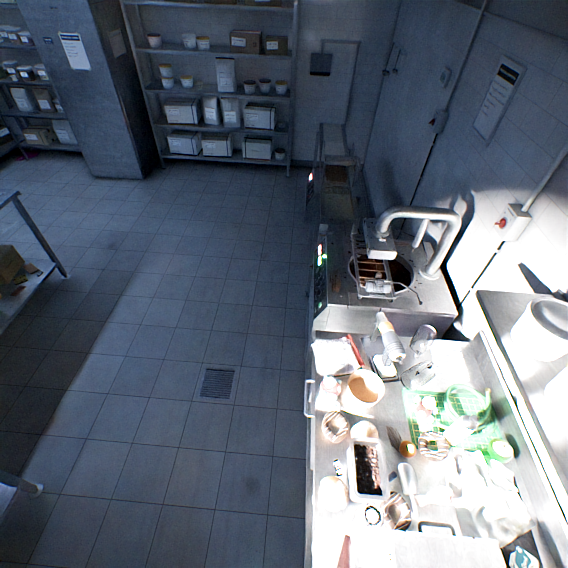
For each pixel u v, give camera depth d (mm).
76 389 2242
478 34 1724
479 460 1175
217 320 2694
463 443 1218
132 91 3766
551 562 986
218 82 3729
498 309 1037
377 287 1573
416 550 886
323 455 1176
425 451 1163
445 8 2178
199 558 1643
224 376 2343
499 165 1454
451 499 1054
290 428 2103
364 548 996
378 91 3893
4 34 3591
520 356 917
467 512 1055
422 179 2354
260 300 2862
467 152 1744
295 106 4087
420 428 1252
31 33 3113
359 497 992
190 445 2013
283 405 2208
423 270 1787
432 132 2237
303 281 3044
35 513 1751
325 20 3445
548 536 1015
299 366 2419
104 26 3166
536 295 1086
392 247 1555
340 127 3261
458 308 1692
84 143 3888
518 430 1177
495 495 1074
